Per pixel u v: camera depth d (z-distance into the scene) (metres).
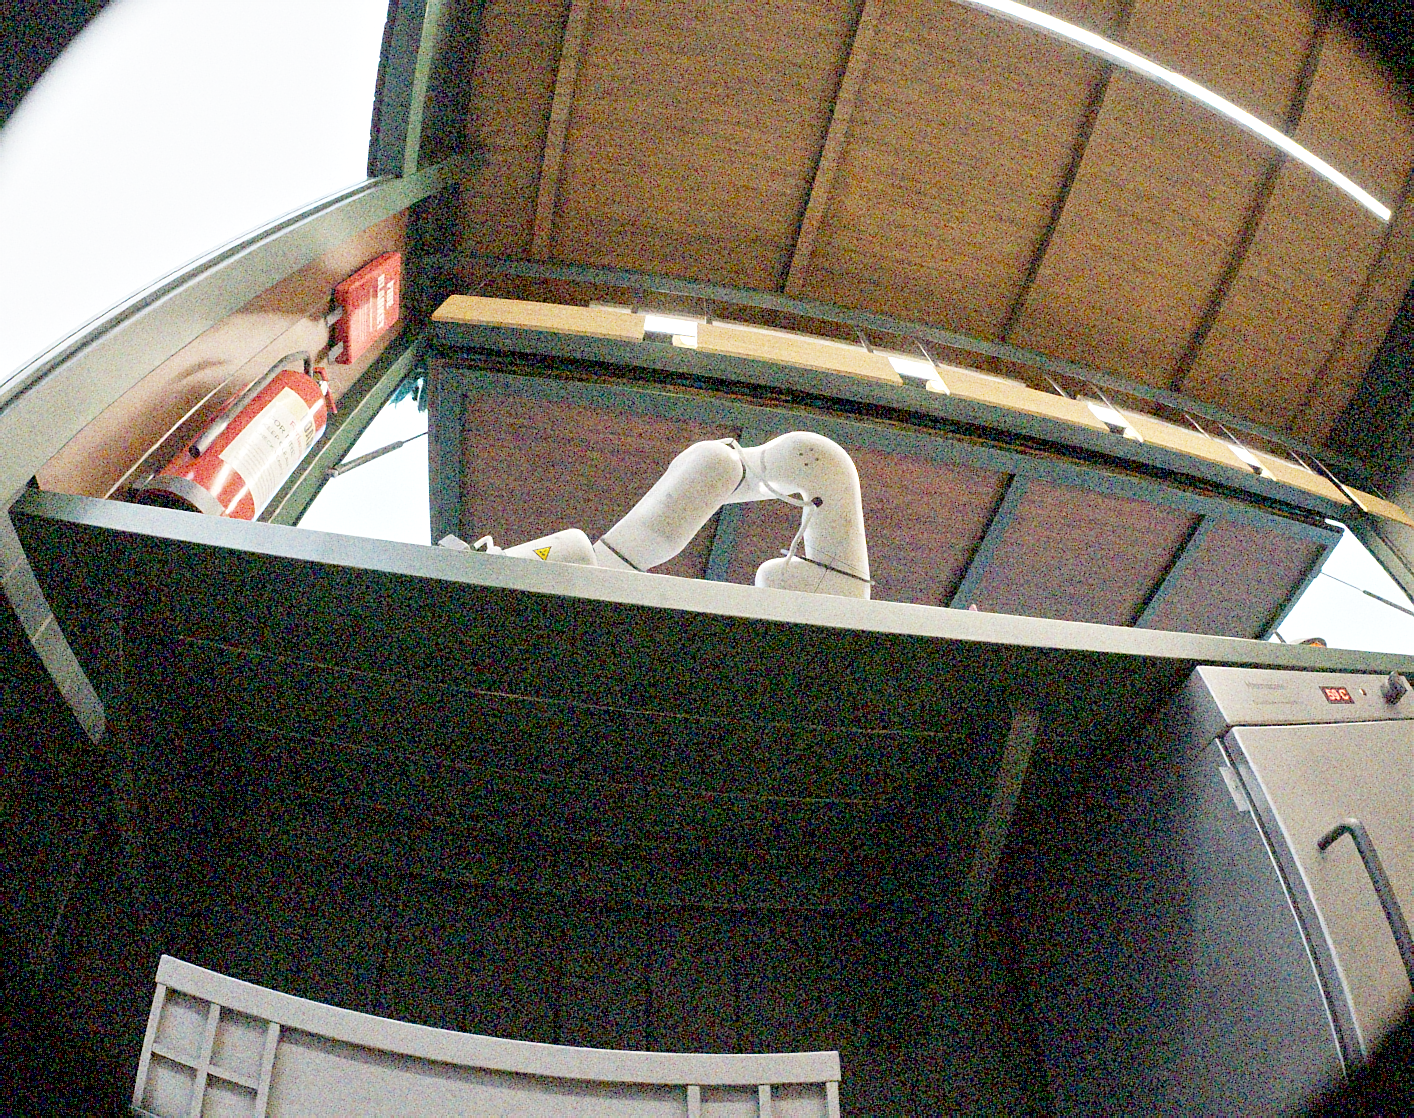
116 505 0.491
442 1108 0.277
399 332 1.714
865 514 2.248
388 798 0.716
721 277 2.173
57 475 0.565
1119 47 1.472
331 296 1.245
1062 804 0.764
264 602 0.524
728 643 0.560
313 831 0.714
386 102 1.182
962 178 1.924
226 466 0.756
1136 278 2.119
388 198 1.259
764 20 1.594
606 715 0.615
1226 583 2.507
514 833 0.758
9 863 0.458
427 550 0.534
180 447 0.831
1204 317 2.198
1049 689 0.616
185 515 0.503
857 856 0.811
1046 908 0.721
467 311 1.453
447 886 0.734
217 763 0.673
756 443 2.040
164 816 0.546
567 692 0.595
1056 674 0.603
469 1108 0.282
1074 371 1.942
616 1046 0.626
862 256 2.121
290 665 0.574
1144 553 2.388
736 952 0.747
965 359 2.372
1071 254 2.079
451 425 1.963
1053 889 0.720
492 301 1.522
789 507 2.224
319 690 0.595
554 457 2.087
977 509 2.247
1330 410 2.437
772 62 1.687
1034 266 2.097
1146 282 2.126
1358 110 1.498
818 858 0.809
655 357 1.910
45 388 0.470
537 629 0.546
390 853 0.722
